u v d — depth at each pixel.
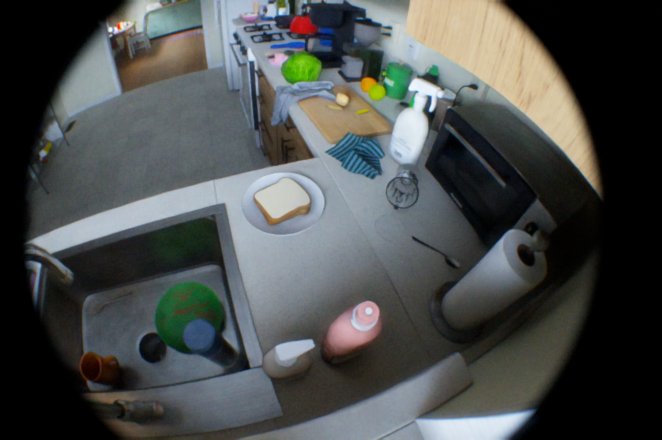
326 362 0.444
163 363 0.579
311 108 0.928
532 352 0.183
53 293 0.498
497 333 0.391
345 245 0.612
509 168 0.479
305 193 0.654
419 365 0.452
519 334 0.321
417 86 0.617
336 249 0.605
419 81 0.604
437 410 0.206
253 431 0.368
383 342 0.481
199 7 4.890
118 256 0.607
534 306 0.419
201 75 3.260
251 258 0.579
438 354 0.464
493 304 0.373
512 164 0.482
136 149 2.222
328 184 0.726
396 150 0.775
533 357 0.167
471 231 0.656
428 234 0.643
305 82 1.016
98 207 1.775
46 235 0.560
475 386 0.212
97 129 2.492
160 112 2.638
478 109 0.627
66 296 0.560
